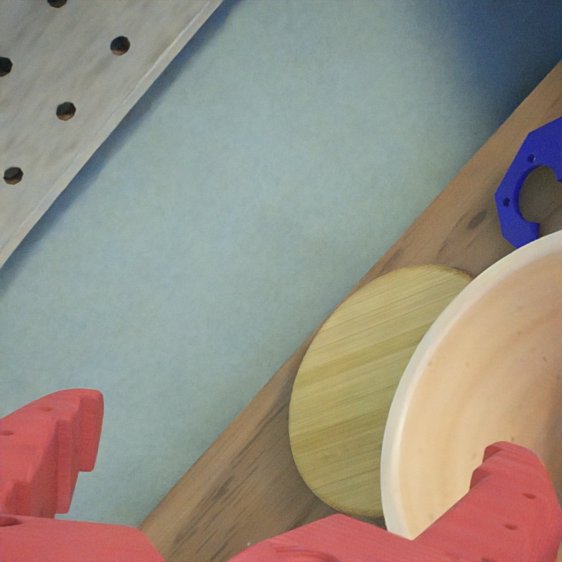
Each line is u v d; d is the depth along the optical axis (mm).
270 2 396
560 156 393
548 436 302
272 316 480
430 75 443
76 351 448
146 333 457
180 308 457
